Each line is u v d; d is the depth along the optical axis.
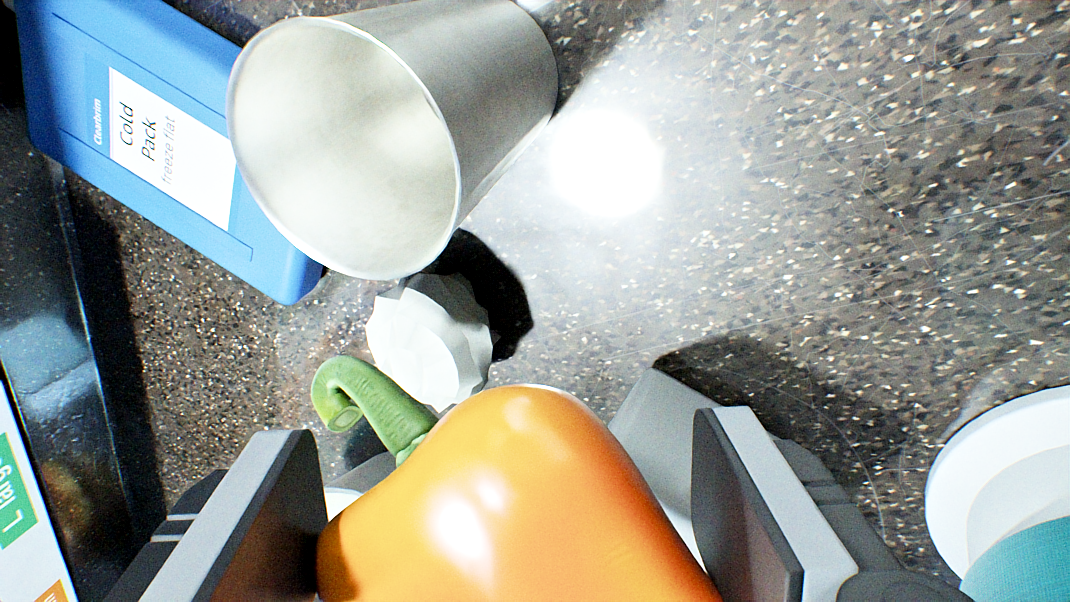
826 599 0.068
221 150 0.296
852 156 0.227
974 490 0.255
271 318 0.383
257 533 0.079
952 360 0.248
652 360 0.298
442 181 0.255
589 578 0.082
